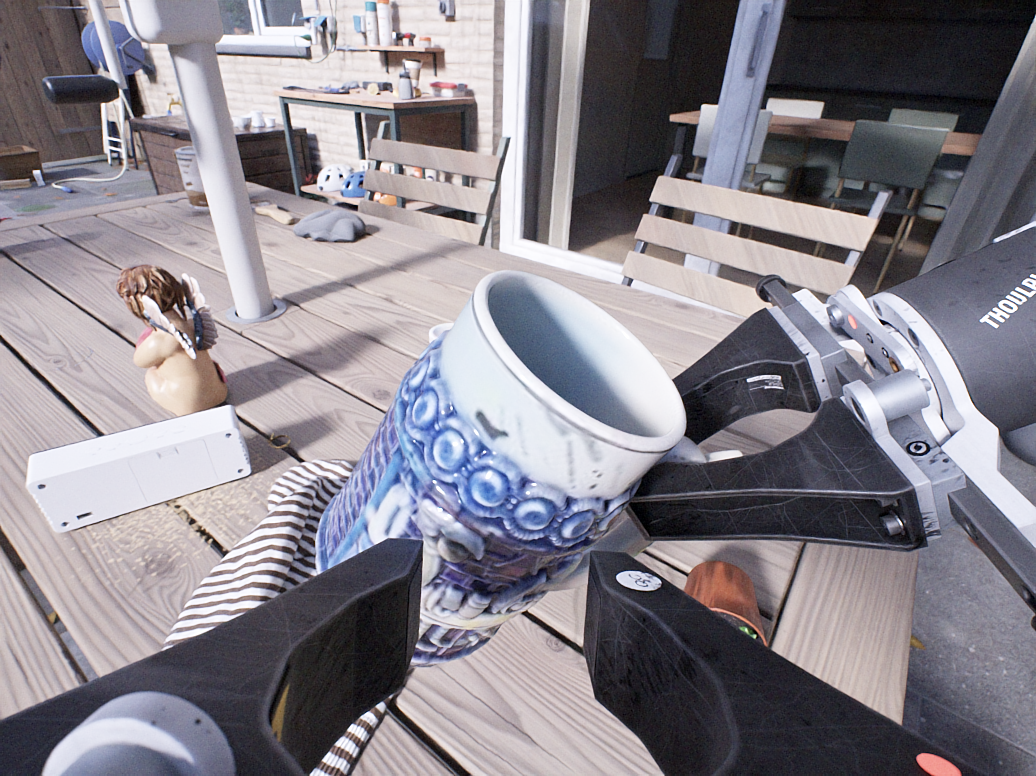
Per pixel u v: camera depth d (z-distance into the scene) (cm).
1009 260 14.8
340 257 93.9
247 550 35.7
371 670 10.3
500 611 17.4
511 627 34.7
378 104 236.5
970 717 101.0
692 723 8.4
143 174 487.3
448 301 79.1
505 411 13.2
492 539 14.5
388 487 15.9
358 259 93.3
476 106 273.9
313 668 8.5
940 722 100.1
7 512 41.3
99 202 399.8
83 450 39.4
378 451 16.7
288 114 282.9
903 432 14.6
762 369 19.8
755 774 6.0
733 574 33.4
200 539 39.9
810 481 14.7
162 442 40.7
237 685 7.0
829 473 14.6
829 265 96.6
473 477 13.9
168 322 45.4
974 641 114.8
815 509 16.5
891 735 6.8
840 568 39.6
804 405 19.7
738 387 20.6
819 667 32.9
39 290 77.9
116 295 77.1
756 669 8.2
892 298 16.2
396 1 275.5
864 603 37.0
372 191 156.2
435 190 142.1
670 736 9.0
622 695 10.4
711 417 21.2
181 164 113.5
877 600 37.3
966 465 13.5
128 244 96.6
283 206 122.3
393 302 79.2
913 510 13.5
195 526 43.2
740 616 29.9
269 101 373.3
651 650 9.7
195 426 42.4
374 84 261.4
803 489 14.7
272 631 8.4
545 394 12.6
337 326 70.9
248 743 6.0
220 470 43.9
